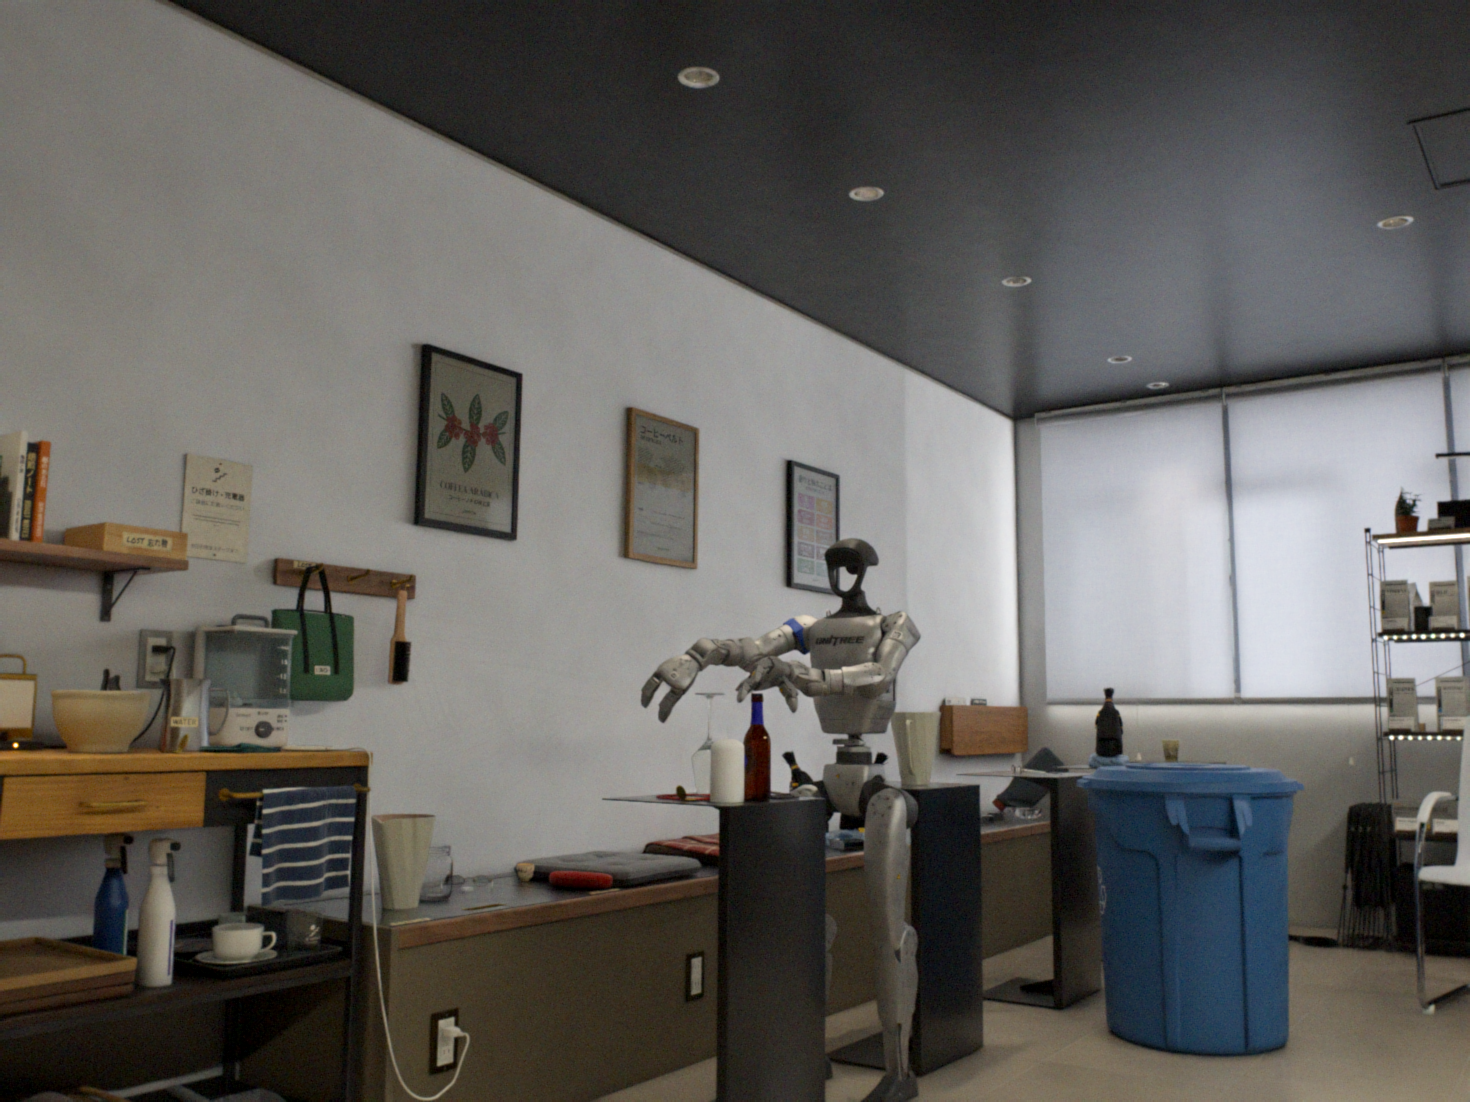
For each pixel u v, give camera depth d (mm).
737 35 2825
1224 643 5636
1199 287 4432
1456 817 4760
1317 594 5433
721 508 4259
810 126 3260
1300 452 5542
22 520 2224
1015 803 5703
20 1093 2290
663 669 2876
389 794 3038
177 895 2574
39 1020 1936
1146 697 5811
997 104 3130
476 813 3262
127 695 2148
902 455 5380
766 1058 2531
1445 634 4781
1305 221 3832
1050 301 4603
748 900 2521
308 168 2972
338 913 2606
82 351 2493
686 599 4064
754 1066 2497
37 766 1951
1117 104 3120
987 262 4218
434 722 3170
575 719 3596
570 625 3607
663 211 3820
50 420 2431
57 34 2491
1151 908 3365
